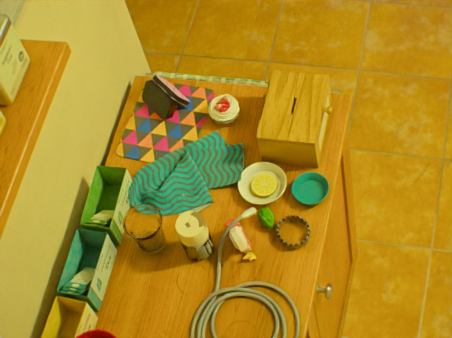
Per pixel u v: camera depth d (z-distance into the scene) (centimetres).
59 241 184.2
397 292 261.2
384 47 308.7
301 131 182.8
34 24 163.0
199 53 321.0
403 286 261.9
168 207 189.4
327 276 209.1
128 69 211.1
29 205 169.4
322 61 309.9
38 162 171.2
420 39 308.0
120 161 198.1
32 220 171.3
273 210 185.3
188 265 182.0
